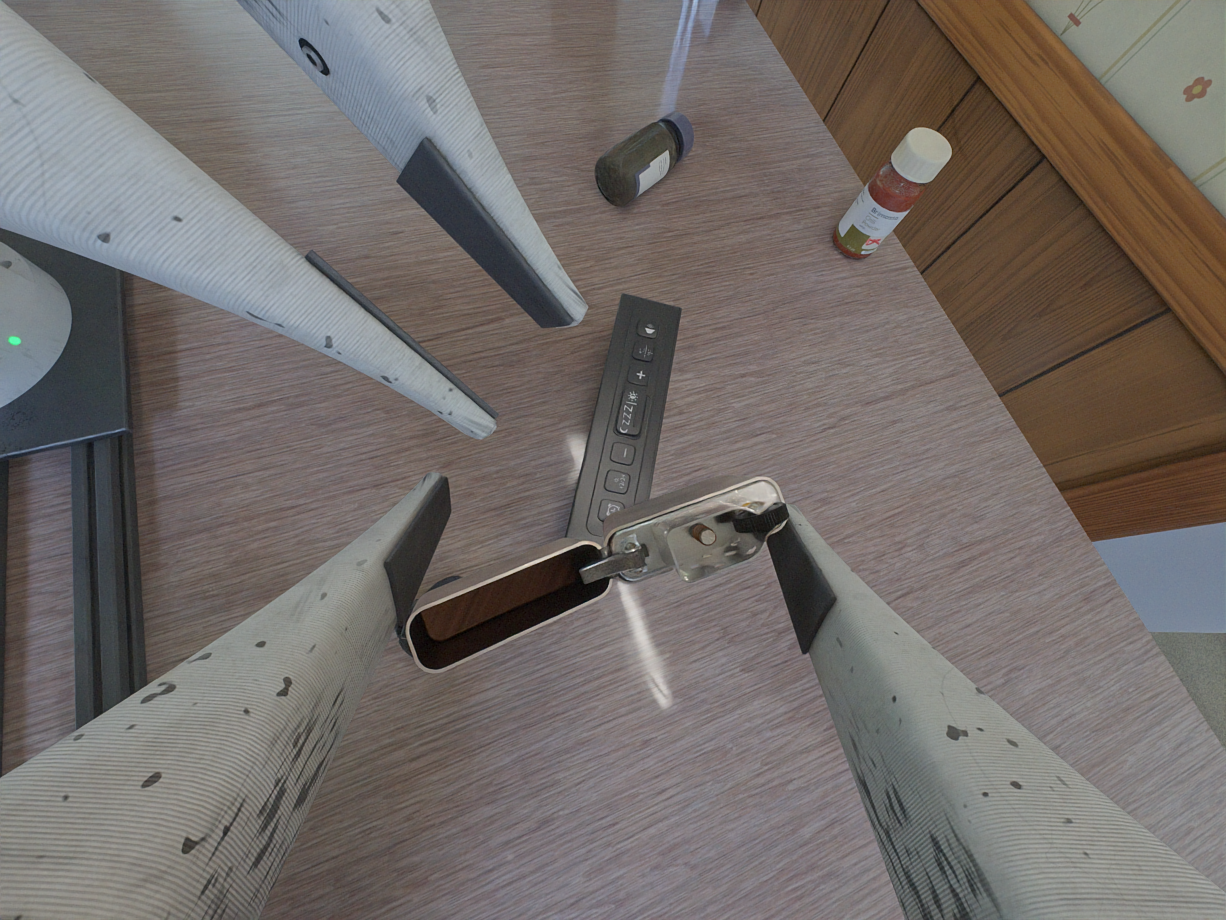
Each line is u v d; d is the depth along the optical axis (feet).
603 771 0.916
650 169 1.333
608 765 0.921
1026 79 1.574
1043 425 1.875
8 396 0.901
